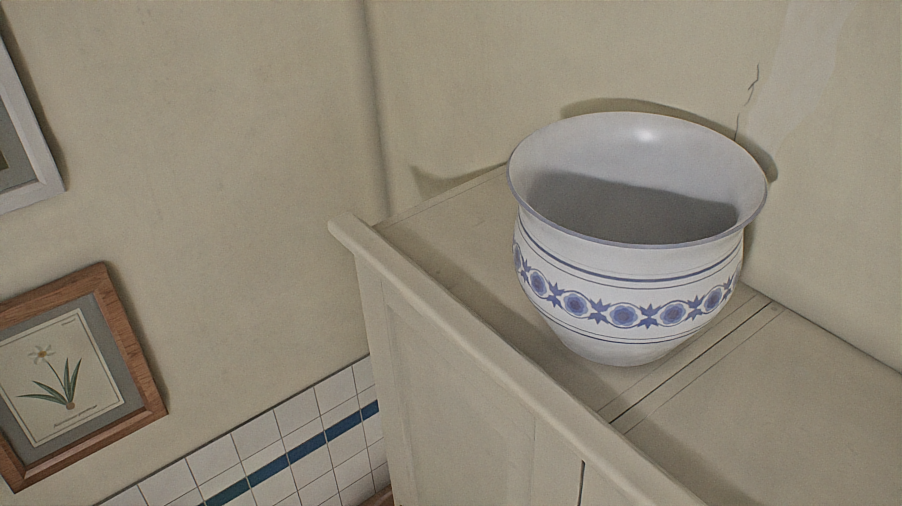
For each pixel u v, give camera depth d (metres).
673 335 0.705
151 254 1.325
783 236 0.816
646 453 0.696
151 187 1.266
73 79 1.106
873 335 0.772
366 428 1.951
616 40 0.899
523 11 1.015
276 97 1.337
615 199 0.879
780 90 0.746
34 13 1.033
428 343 0.950
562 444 0.751
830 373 0.766
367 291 1.033
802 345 0.800
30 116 1.056
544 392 0.708
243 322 1.532
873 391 0.743
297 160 1.429
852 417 0.719
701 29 0.794
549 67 1.018
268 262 1.500
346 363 1.793
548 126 0.804
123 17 1.110
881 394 0.740
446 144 1.326
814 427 0.711
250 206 1.411
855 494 0.650
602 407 0.744
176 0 1.148
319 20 1.319
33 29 1.042
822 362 0.778
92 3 1.074
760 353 0.793
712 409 0.735
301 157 1.432
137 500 1.565
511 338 0.828
